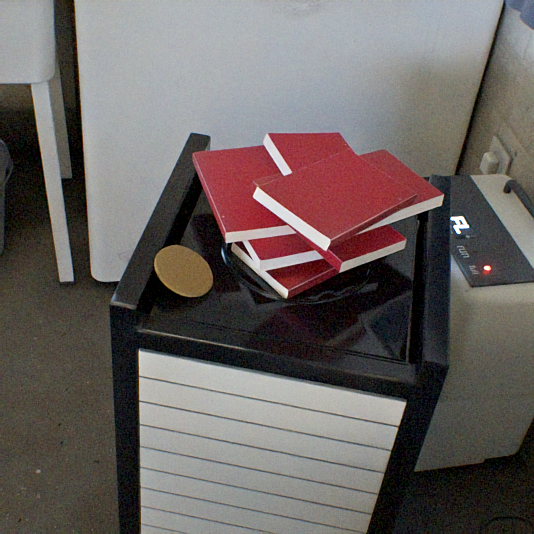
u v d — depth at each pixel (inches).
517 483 63.71
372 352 38.76
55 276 76.37
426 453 60.33
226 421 41.84
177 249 41.29
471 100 68.32
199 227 44.59
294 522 46.43
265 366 38.72
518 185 57.41
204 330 39.01
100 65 60.38
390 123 68.30
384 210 39.39
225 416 41.61
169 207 43.56
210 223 44.94
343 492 43.92
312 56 62.99
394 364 38.49
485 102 68.55
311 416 40.49
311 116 66.48
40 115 64.01
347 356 38.59
